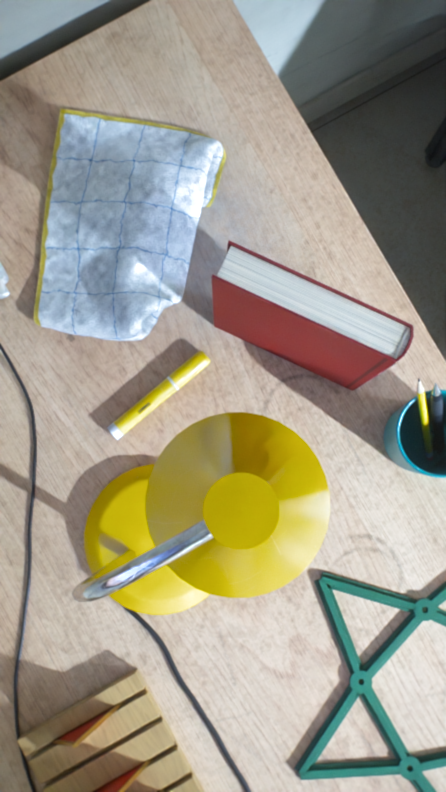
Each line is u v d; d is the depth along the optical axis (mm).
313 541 638
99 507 906
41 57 1023
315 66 1491
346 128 1721
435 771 902
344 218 950
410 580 918
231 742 904
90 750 882
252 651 912
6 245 947
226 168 954
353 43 1485
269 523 530
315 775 893
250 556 588
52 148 956
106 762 881
